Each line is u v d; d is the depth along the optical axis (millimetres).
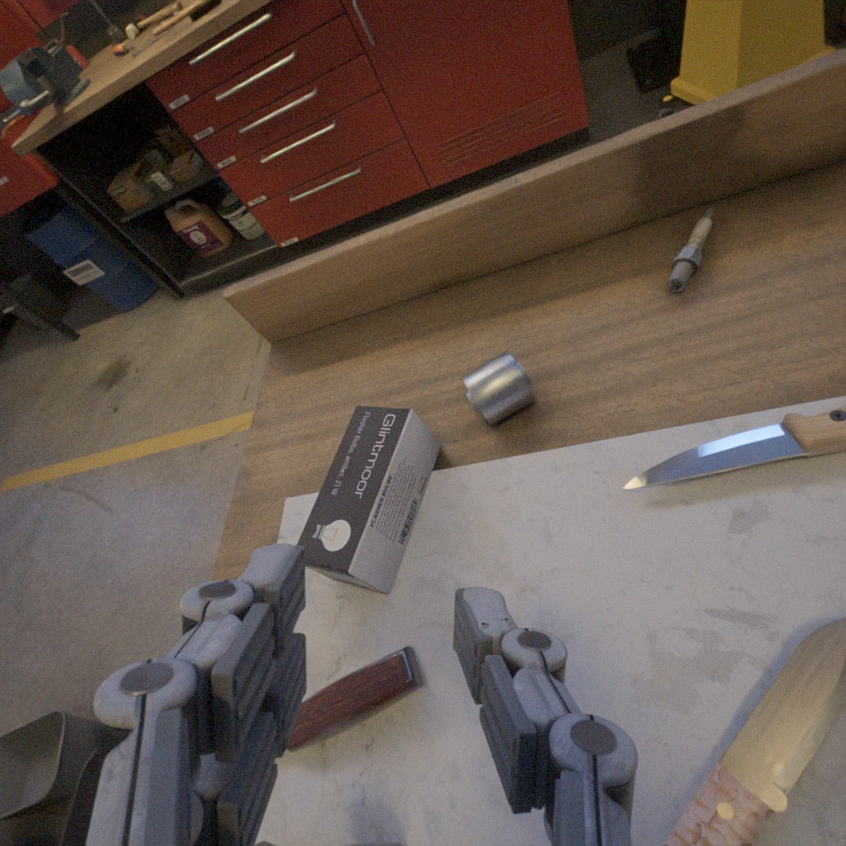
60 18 2231
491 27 1634
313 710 340
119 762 74
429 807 301
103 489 2151
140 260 2546
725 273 405
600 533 340
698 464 324
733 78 1485
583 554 338
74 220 2571
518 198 450
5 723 1699
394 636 364
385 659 333
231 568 464
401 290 542
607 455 366
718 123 393
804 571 284
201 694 92
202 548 1729
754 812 228
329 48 1699
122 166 2414
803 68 370
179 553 1764
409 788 311
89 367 2799
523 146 1940
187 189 2194
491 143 1936
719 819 231
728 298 393
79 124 2247
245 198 2163
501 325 477
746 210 428
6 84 1770
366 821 311
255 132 1935
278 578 124
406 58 1714
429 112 1853
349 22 1637
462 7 1594
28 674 1772
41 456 2518
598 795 82
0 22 2187
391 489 374
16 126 2101
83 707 1594
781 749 238
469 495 396
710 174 426
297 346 595
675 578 308
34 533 2200
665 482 329
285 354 597
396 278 529
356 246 500
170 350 2516
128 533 1934
